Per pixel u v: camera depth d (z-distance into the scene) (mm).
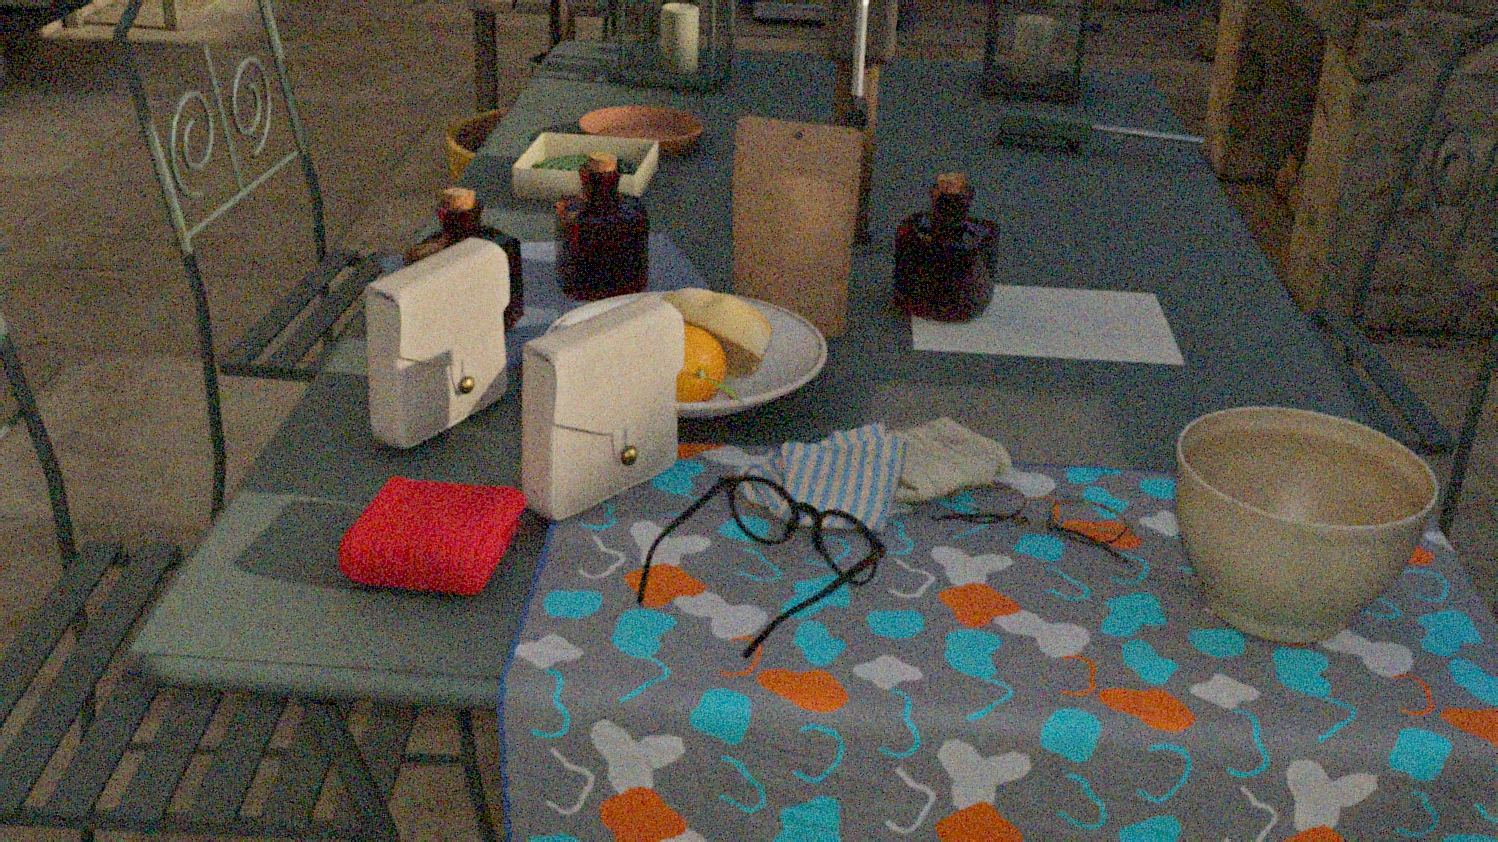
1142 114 2176
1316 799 968
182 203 3944
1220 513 998
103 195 3979
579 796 1000
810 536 1144
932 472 1179
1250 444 1111
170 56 5218
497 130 2002
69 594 1568
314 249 3692
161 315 3324
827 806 992
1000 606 1071
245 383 3052
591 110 2095
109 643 1498
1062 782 975
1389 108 3274
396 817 1976
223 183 4088
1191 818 981
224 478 2146
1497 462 2941
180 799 1994
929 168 1924
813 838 1004
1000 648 1027
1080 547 1143
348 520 1143
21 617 2328
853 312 1517
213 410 2096
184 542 2538
